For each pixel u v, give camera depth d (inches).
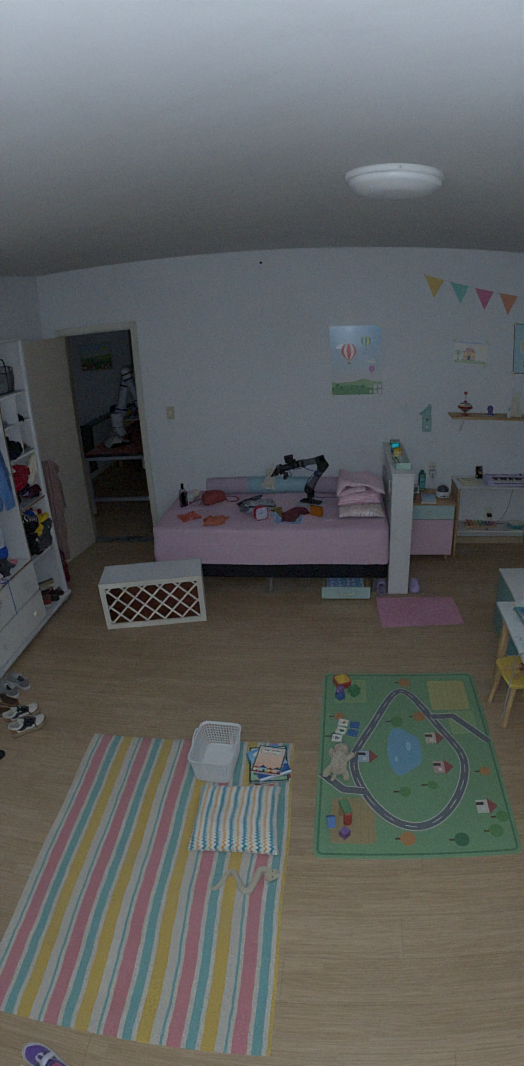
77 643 148.34
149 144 50.55
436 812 92.98
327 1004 61.32
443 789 97.97
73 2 20.82
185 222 103.84
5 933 68.66
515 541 199.99
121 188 68.83
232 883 80.98
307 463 177.39
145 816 93.97
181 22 25.40
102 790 99.45
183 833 90.59
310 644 146.28
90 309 176.97
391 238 141.02
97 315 177.75
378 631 150.69
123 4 22.15
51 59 27.38
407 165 62.85
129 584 150.47
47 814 93.09
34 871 80.66
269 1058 53.90
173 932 72.03
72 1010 58.27
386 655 140.19
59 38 24.72
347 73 34.91
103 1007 59.36
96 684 131.38
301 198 86.28
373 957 67.92
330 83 37.03
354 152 58.18
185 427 192.71
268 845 85.26
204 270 169.51
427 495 185.16
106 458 230.79
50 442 180.83
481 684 126.78
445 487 183.77
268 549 166.55
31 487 151.92
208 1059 53.53
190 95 38.13
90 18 23.06
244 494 193.75
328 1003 61.46
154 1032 56.63
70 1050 52.56
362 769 104.38
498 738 109.54
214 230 118.08
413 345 174.74
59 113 37.59
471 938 69.10
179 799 98.05
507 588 136.26
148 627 155.91
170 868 83.50
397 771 103.27
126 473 303.42
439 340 173.22
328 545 164.48
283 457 194.62
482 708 118.74
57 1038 53.94
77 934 70.29
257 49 30.31
